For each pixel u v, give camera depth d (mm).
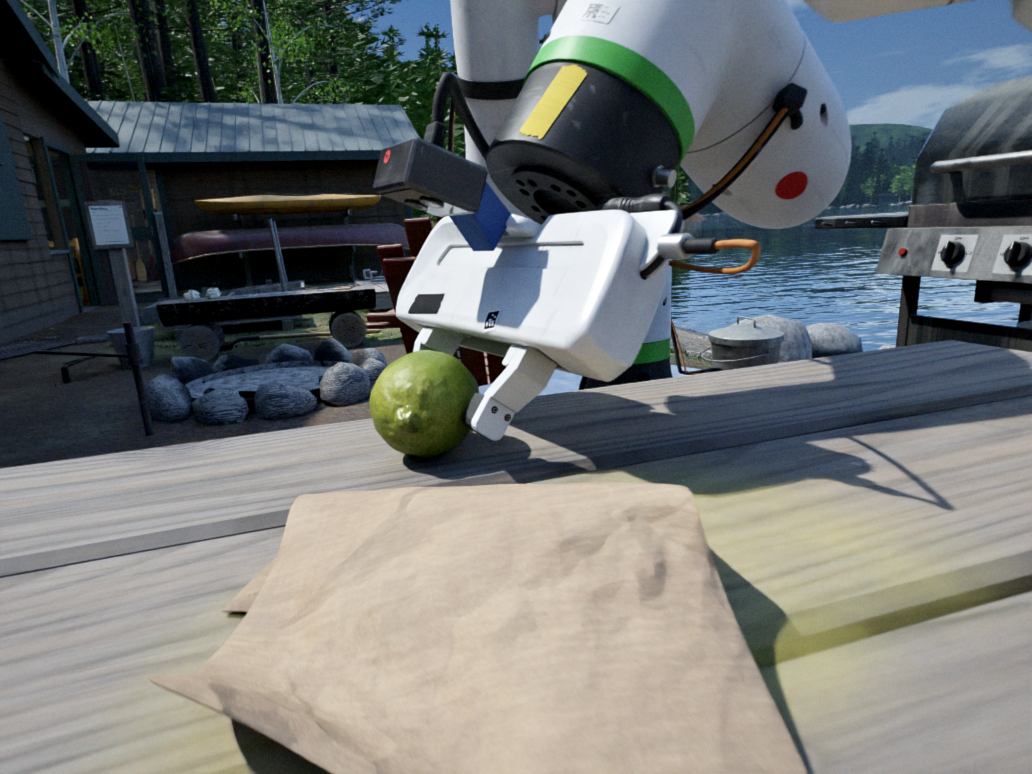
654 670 155
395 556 202
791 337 4746
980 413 376
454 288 380
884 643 183
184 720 168
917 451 323
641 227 294
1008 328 1345
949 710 158
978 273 1313
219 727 165
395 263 2111
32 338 6266
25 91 7620
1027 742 149
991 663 174
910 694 164
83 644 203
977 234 1324
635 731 144
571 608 172
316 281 11964
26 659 197
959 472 296
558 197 380
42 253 7315
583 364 285
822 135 418
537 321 300
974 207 1372
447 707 161
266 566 239
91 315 8086
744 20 361
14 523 294
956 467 302
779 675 172
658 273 297
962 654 178
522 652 164
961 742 149
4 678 189
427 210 346
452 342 401
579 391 468
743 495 283
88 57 20150
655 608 169
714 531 252
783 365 514
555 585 178
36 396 3863
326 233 10978
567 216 326
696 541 184
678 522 187
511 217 344
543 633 167
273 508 295
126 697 178
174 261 10672
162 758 157
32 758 159
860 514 260
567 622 169
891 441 338
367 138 12077
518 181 372
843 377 469
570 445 357
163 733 164
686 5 339
